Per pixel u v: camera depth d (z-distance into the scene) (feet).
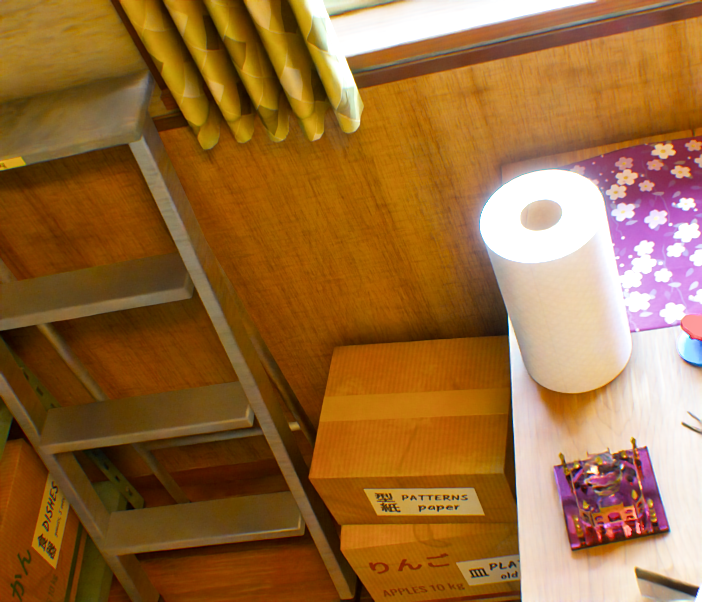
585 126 4.986
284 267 5.811
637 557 3.766
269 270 5.835
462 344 5.935
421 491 5.637
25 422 5.911
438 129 5.043
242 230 5.613
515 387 4.334
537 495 4.021
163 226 5.620
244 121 4.814
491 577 6.148
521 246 3.742
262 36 4.349
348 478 5.649
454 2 4.677
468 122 5.003
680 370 4.159
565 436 4.135
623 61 4.706
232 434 6.713
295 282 5.897
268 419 5.694
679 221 4.589
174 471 7.413
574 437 4.121
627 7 4.428
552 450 4.115
